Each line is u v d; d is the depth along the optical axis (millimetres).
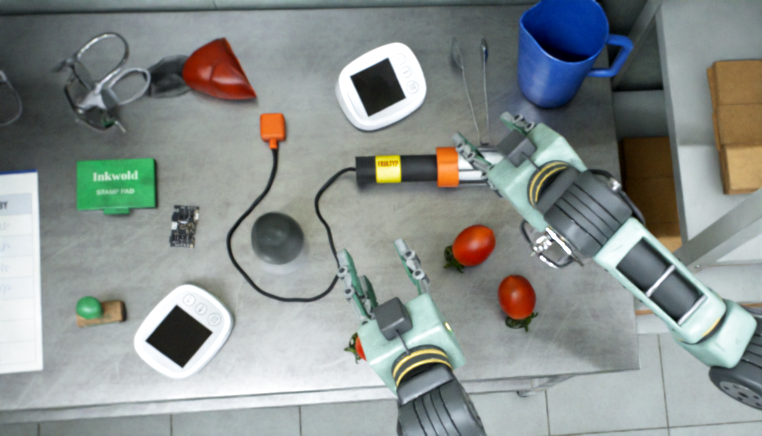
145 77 1330
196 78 1296
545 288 1332
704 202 1315
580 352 1320
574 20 1299
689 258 1294
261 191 1317
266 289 1293
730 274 1722
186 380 1260
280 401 1876
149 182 1289
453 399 874
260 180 1320
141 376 1255
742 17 1373
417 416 879
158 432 2074
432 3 1391
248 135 1330
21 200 1280
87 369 1250
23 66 1315
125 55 1217
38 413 1826
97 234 1284
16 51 1318
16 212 1276
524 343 1315
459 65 1353
